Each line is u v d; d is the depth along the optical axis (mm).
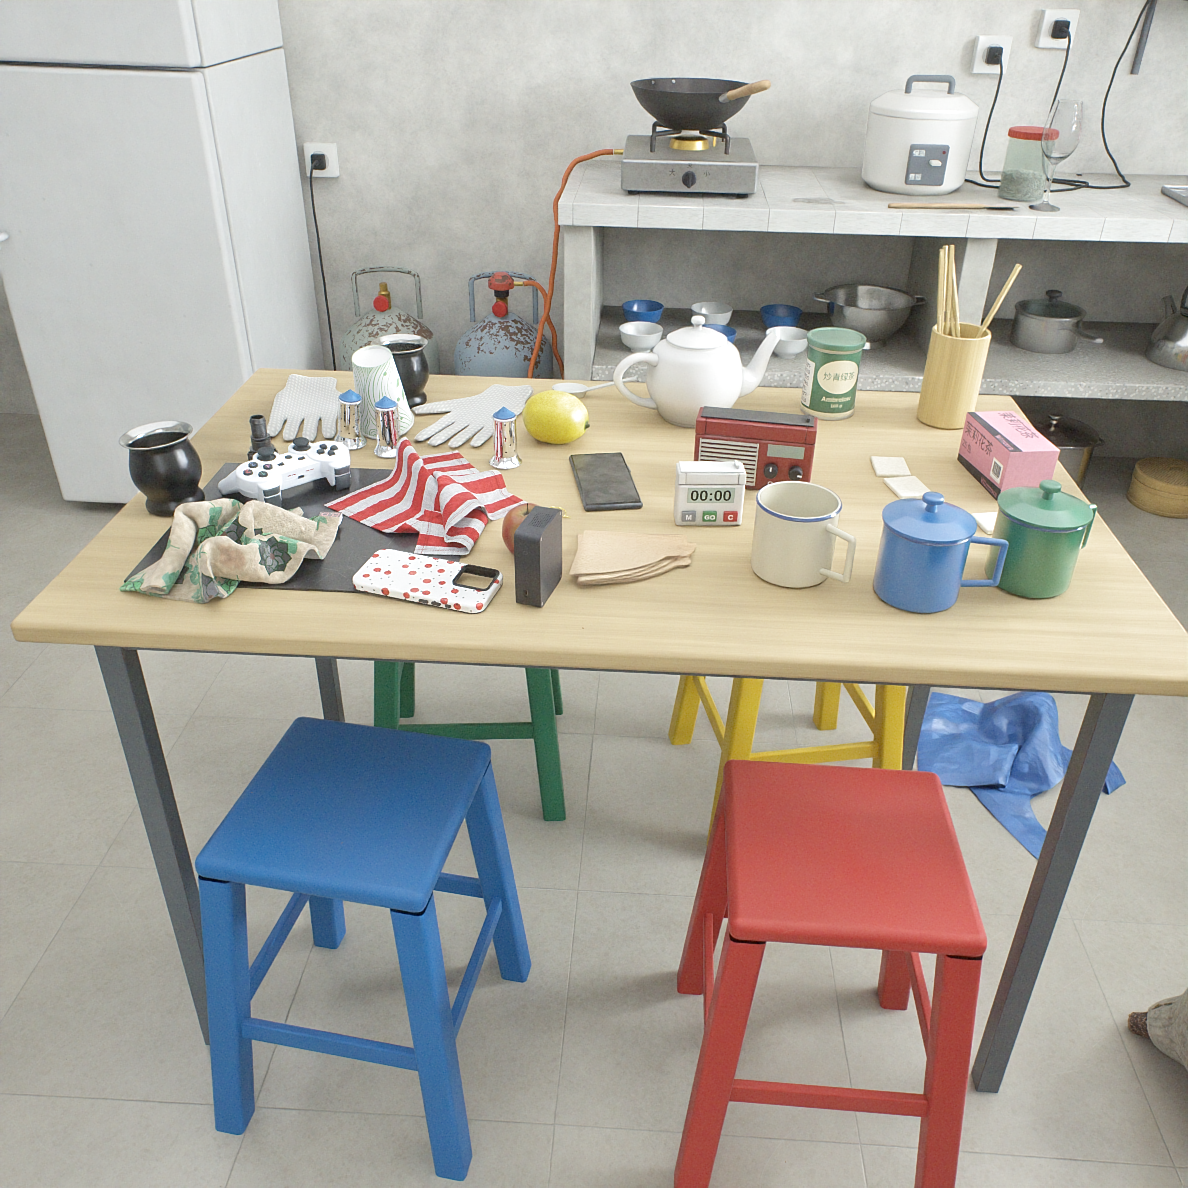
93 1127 1387
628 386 1664
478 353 2885
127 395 2629
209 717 2106
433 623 1080
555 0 2711
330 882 1151
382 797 1262
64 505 2864
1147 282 2997
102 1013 1531
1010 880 1780
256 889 1731
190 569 1134
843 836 1222
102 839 1820
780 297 3071
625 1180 1339
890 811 1258
